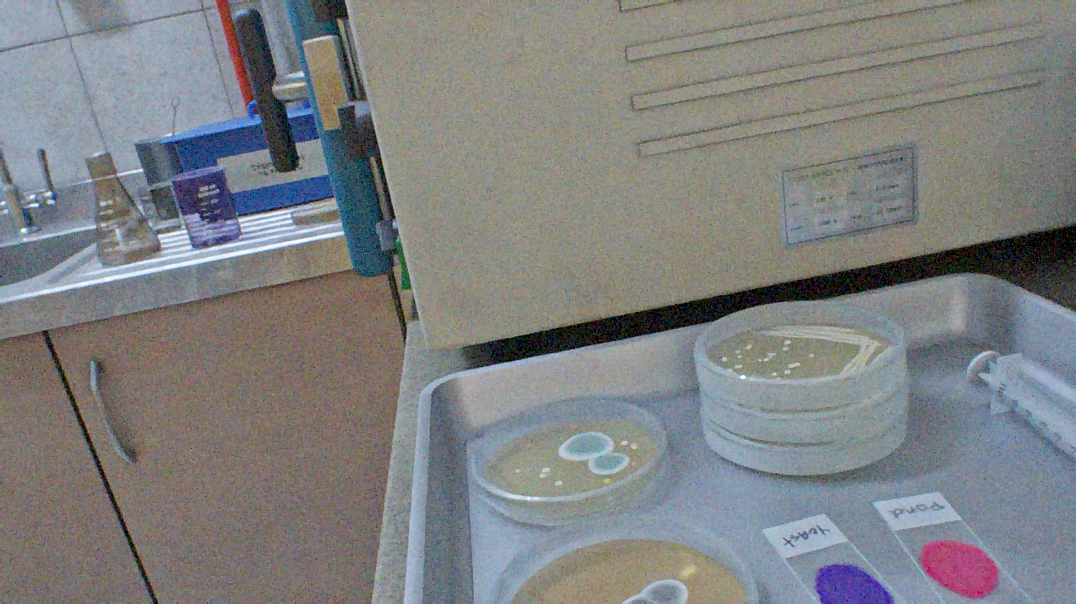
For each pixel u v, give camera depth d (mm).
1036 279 504
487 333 484
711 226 476
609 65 440
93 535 1144
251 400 1100
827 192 475
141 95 1500
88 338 1050
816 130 463
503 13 426
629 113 450
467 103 440
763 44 444
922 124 467
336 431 1126
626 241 474
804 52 448
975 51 456
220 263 995
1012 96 467
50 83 1478
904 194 480
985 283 430
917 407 381
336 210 1182
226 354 1075
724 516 330
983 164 479
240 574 1187
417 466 349
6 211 1476
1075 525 287
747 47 444
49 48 1458
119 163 1536
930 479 328
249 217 1242
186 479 1129
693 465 369
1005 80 461
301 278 1012
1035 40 457
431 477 346
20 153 1512
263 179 1253
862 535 304
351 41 595
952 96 461
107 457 1107
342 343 1085
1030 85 466
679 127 455
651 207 468
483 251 468
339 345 1086
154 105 1508
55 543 1143
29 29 1444
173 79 1497
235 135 1225
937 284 440
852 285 549
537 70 438
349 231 623
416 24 424
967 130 471
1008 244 569
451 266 469
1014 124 472
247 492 1144
